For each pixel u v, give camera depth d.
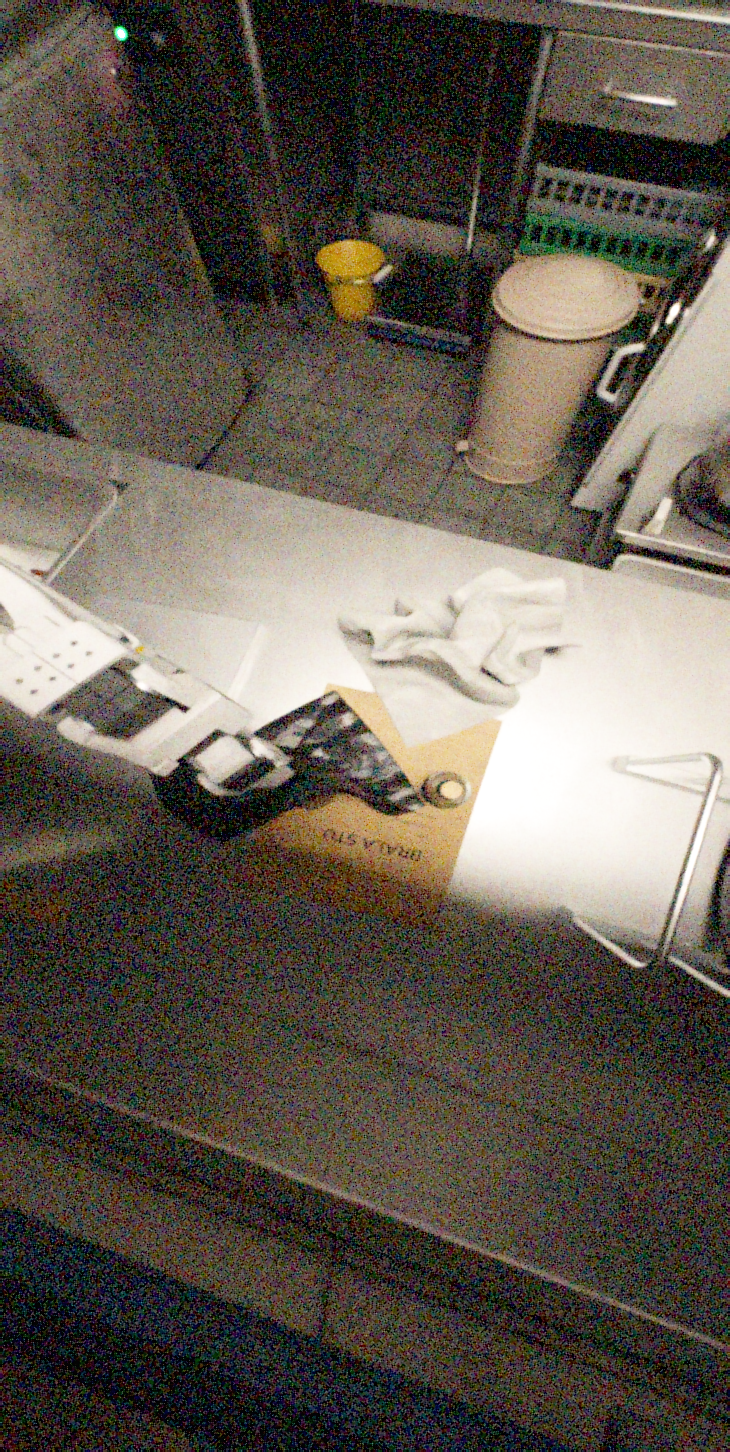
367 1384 0.163
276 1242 0.237
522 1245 0.255
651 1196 0.322
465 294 1.712
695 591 1.138
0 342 0.947
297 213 1.597
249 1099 0.300
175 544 0.541
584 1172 0.326
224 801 0.318
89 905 0.424
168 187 1.083
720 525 1.040
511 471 1.526
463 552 0.534
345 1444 0.151
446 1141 0.316
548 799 0.450
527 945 0.411
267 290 1.696
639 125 1.055
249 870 0.428
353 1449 0.151
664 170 1.348
